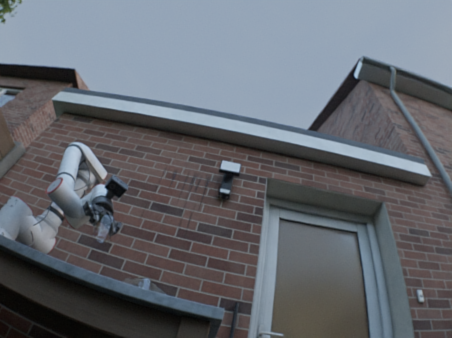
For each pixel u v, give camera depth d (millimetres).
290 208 2132
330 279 1730
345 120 4821
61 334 1059
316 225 2071
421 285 1453
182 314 581
